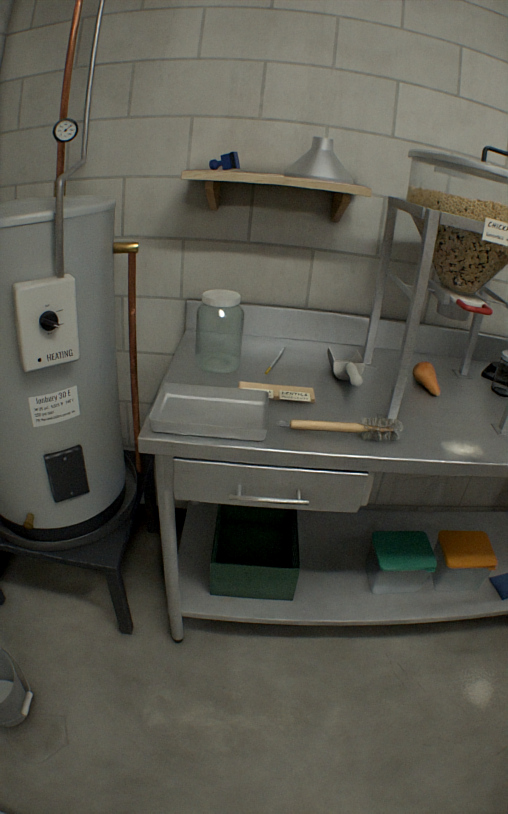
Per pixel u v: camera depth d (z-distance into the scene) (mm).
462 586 1482
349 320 1455
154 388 1617
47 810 763
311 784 983
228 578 1360
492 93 1052
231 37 1016
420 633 1514
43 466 1121
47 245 875
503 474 982
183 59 1053
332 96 1114
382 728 1162
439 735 1117
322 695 1283
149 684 1262
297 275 1408
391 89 1088
